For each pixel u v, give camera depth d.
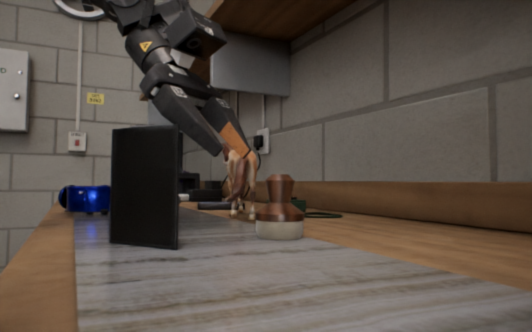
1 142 2.329
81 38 2.523
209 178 1.827
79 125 2.515
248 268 0.287
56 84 2.468
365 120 0.861
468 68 0.638
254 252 0.353
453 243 0.436
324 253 0.351
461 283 0.250
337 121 0.953
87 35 2.557
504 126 0.582
